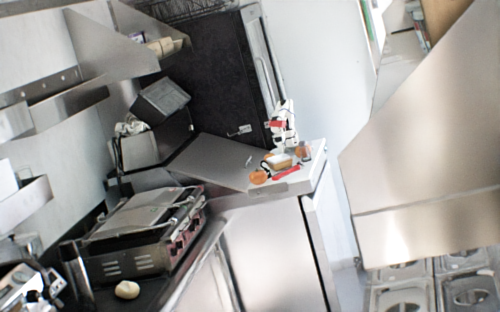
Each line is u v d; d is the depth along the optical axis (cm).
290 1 485.7
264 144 431.6
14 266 219.8
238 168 386.2
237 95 428.0
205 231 349.5
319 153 393.8
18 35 323.3
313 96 496.3
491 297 208.1
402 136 53.1
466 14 50.7
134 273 308.4
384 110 52.9
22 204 276.9
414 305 217.4
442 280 224.7
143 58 366.5
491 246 238.8
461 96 51.9
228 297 357.5
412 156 53.3
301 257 361.0
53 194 323.0
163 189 351.0
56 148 334.1
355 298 411.8
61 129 342.2
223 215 362.8
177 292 287.2
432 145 52.9
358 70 488.1
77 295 282.2
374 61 643.4
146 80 434.6
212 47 424.5
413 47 132.5
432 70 51.8
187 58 428.1
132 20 426.1
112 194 378.3
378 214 54.5
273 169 378.5
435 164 53.1
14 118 284.3
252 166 394.3
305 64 492.7
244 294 369.7
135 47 366.0
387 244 54.9
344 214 509.7
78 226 337.0
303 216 357.9
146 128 374.3
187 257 320.6
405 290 226.8
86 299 282.7
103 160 376.8
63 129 344.0
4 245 280.7
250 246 364.0
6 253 280.8
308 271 362.0
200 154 393.1
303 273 362.6
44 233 309.3
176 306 293.5
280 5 487.3
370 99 490.8
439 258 241.0
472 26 50.8
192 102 433.0
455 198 53.4
